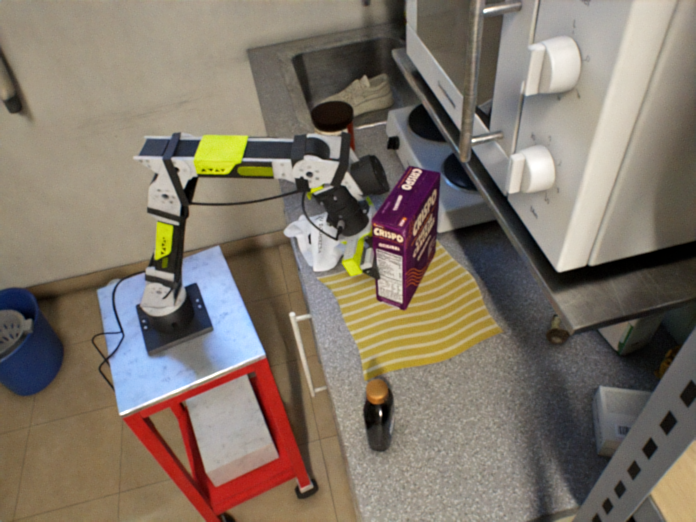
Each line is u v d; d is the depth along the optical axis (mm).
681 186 461
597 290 512
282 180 1340
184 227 1030
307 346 2093
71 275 2333
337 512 1673
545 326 991
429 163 1224
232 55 1834
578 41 395
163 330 1167
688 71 376
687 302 500
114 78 1796
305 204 1273
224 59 1837
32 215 2084
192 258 1341
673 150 427
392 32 1819
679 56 365
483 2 450
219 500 1508
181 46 1775
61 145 1915
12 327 2161
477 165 651
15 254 2191
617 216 469
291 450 1457
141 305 1127
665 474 377
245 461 1507
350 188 872
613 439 788
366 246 1153
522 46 475
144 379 1117
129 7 1658
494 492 803
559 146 454
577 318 493
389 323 1023
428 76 742
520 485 807
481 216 1152
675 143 422
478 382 926
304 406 1924
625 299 502
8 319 1982
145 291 1092
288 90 1623
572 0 391
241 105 1968
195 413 1581
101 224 2186
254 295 2289
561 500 788
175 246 994
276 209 2341
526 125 501
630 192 451
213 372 1114
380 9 1841
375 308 1049
